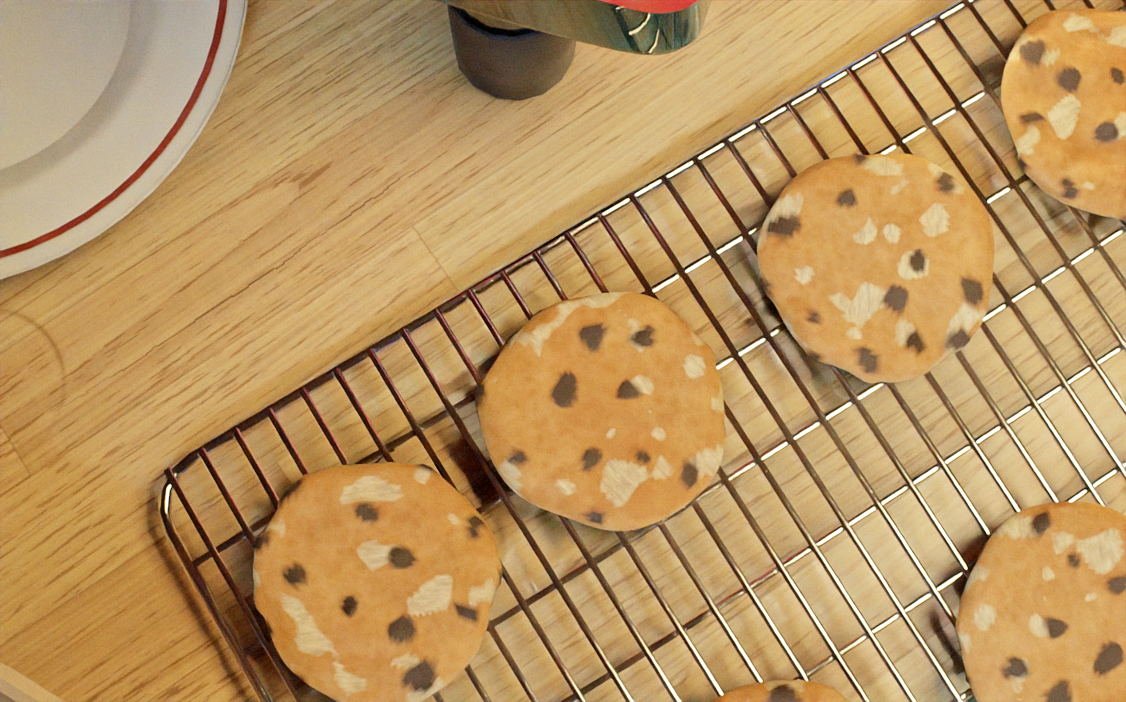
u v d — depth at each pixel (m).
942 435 0.582
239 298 0.590
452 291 0.591
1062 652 0.538
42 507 0.572
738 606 0.567
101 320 0.587
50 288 0.590
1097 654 0.538
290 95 0.607
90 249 0.593
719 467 0.560
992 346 0.572
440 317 0.571
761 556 0.571
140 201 0.574
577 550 0.571
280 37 0.613
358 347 0.586
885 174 0.573
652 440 0.552
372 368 0.584
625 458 0.550
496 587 0.542
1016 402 0.585
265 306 0.589
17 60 0.604
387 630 0.535
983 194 0.602
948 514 0.575
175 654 0.561
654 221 0.598
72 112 0.600
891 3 0.619
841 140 0.606
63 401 0.580
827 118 0.608
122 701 0.557
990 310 0.576
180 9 0.595
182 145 0.579
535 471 0.548
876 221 0.570
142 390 0.582
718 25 0.616
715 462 0.552
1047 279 0.579
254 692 0.544
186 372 0.583
